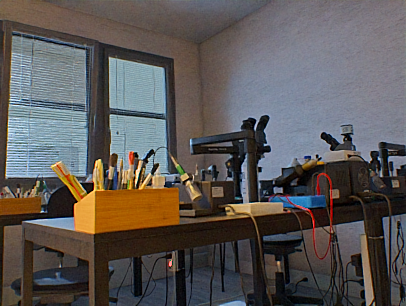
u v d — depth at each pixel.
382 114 2.590
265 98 3.502
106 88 3.576
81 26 3.520
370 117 2.660
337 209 1.216
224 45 4.029
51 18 3.352
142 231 0.772
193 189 1.072
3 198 1.903
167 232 0.809
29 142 3.059
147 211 0.789
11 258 2.911
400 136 2.485
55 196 1.912
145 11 3.600
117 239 0.736
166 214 0.816
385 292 1.337
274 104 3.407
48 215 1.897
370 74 2.674
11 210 1.911
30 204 1.968
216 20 3.857
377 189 1.659
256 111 3.591
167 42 4.124
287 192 1.373
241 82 3.783
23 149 3.036
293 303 2.309
